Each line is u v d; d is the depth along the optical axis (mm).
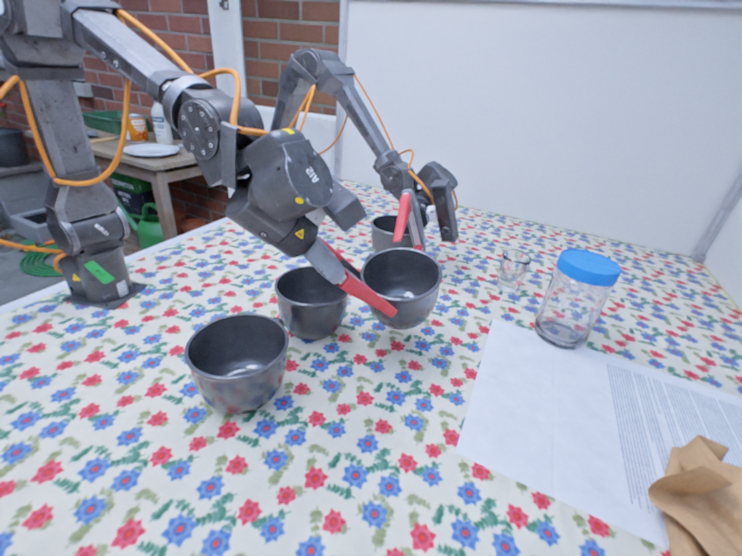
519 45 963
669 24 829
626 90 909
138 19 1816
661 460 429
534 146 1046
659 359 595
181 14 1695
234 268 724
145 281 656
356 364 522
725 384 556
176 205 2288
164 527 324
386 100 1170
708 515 371
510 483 388
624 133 946
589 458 423
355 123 725
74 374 461
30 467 358
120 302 590
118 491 346
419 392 487
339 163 1319
